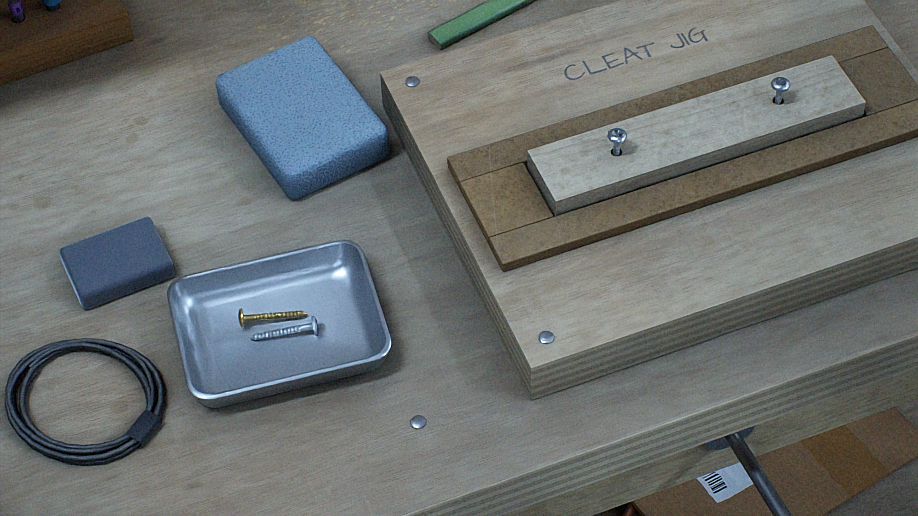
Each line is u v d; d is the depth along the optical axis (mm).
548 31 1149
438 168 1084
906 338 1041
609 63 1132
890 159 1080
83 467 1002
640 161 1060
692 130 1073
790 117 1077
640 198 1056
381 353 1018
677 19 1153
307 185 1104
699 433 1032
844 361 1034
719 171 1067
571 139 1071
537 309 1021
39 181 1125
